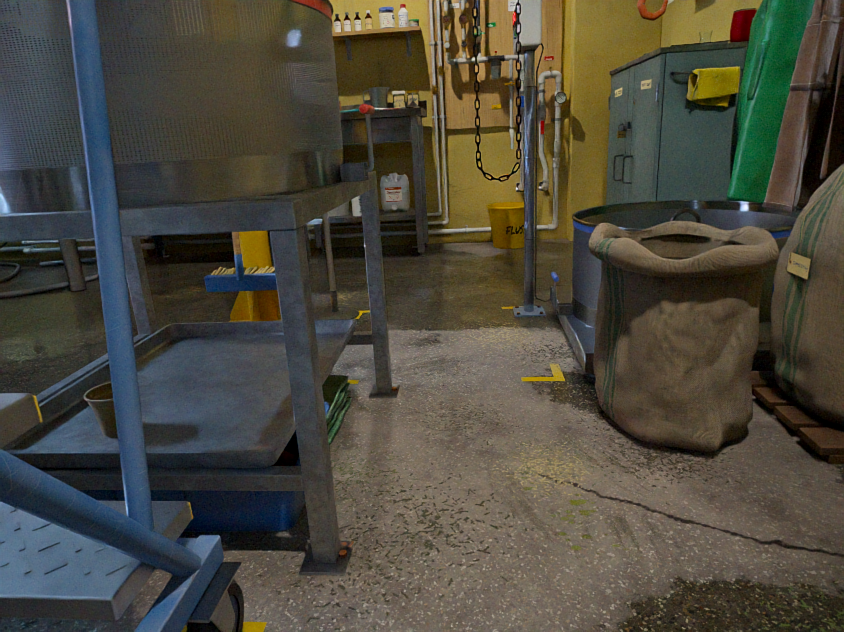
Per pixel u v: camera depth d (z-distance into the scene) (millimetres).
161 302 2767
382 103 3477
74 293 3052
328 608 888
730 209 2054
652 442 1257
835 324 1184
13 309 2794
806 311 1252
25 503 456
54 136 808
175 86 822
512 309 2343
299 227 826
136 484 604
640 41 3322
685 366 1183
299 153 976
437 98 3608
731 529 1010
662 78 2238
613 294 1318
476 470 1232
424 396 1599
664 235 1432
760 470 1175
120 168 825
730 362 1186
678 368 1187
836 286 1174
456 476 1214
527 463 1245
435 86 3551
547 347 1907
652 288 1181
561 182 3712
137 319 1620
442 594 903
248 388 1265
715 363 1190
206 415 1148
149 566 664
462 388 1636
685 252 1441
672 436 1228
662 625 824
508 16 3435
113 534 554
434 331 2131
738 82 2166
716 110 2253
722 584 891
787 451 1237
